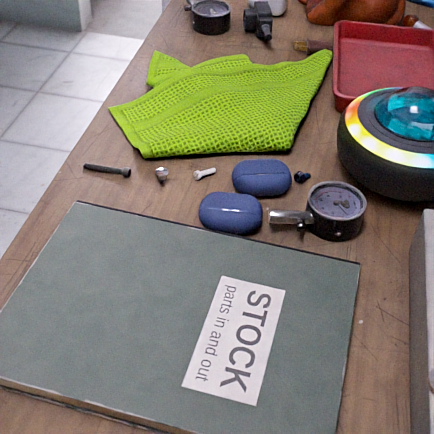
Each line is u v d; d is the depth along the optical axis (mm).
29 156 2092
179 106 711
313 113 742
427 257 500
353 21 858
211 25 862
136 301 501
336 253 574
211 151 663
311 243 583
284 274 528
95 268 525
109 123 710
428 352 434
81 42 2676
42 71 2491
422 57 845
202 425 425
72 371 451
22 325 479
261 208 590
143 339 474
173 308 497
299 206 620
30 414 445
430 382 409
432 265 493
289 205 620
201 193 628
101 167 642
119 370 454
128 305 497
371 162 589
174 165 659
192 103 709
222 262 536
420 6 972
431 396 408
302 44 854
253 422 428
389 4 873
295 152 684
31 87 2402
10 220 1865
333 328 489
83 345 468
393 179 585
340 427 448
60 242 545
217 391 444
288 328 487
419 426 419
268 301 506
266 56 837
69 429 438
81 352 464
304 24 911
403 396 468
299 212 580
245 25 868
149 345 471
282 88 754
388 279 554
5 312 487
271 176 617
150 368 456
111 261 531
